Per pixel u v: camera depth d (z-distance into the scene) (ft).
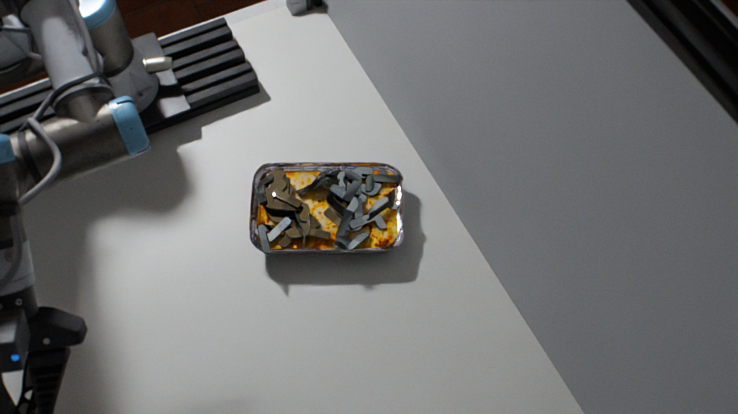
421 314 3.345
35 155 2.210
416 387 3.180
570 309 2.864
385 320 3.324
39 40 2.362
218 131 3.789
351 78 3.994
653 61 1.832
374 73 3.880
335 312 3.333
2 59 2.929
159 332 3.251
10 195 1.992
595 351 2.810
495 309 3.372
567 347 3.037
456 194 3.499
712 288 1.985
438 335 3.300
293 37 4.121
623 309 2.481
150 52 3.836
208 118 3.827
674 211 2.004
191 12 7.751
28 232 3.462
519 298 3.304
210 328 3.270
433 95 3.257
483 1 2.501
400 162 3.742
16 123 3.608
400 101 3.687
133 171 3.651
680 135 1.853
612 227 2.335
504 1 2.374
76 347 3.199
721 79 1.542
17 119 3.620
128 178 3.631
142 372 3.159
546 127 2.461
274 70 4.000
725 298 1.950
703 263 1.978
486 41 2.600
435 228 3.565
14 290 2.019
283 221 3.392
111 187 3.601
